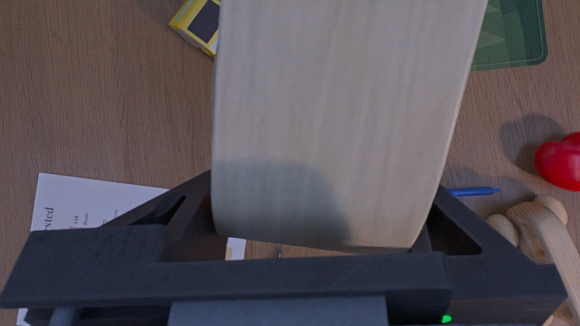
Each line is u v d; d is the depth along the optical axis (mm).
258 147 91
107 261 86
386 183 93
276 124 89
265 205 99
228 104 88
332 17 81
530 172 479
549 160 444
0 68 487
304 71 85
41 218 479
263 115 88
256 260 82
